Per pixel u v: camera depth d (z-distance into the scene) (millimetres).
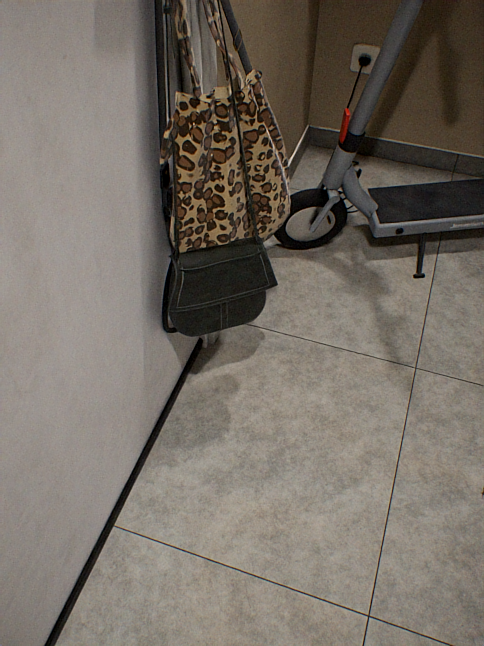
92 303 905
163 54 890
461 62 1785
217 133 964
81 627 1109
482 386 1460
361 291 1670
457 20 1708
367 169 2048
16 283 706
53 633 1069
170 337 1297
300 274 1714
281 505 1263
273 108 1584
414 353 1527
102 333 965
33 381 798
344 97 1983
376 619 1118
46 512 933
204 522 1239
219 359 1515
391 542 1211
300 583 1159
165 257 1149
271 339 1558
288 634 1100
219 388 1457
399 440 1363
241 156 1015
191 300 1094
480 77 1798
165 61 937
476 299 1650
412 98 1910
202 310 1127
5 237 664
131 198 943
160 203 1059
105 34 755
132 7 801
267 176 1060
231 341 1554
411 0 1189
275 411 1414
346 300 1648
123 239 952
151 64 894
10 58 600
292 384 1465
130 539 1216
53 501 947
